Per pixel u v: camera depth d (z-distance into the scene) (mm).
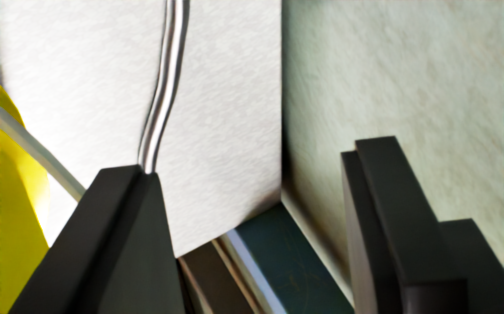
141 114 305
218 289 815
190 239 425
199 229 421
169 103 295
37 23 237
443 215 280
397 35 247
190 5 268
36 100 265
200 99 318
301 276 429
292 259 435
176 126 325
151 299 84
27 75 253
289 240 441
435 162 266
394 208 72
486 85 213
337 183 376
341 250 426
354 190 81
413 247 64
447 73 230
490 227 251
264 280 433
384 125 290
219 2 275
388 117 284
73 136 293
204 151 355
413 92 256
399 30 244
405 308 59
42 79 258
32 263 185
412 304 59
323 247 459
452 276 59
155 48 276
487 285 72
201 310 1641
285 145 429
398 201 73
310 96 352
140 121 308
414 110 261
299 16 317
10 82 251
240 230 445
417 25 232
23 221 195
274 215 449
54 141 289
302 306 421
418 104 256
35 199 242
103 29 254
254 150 380
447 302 59
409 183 77
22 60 246
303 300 422
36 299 64
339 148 349
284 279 429
